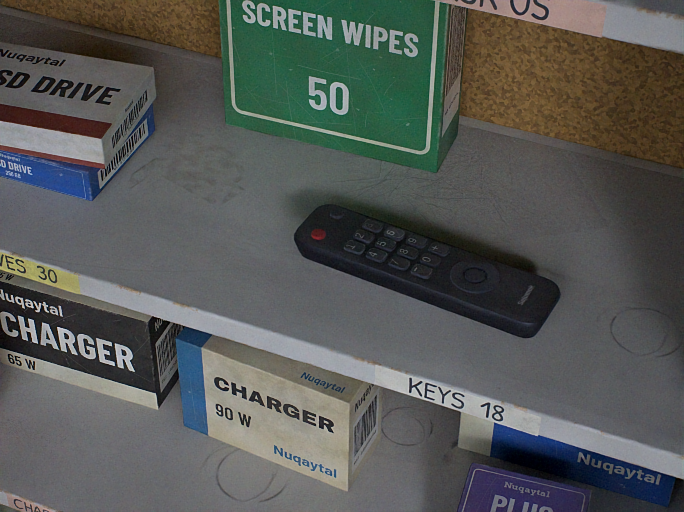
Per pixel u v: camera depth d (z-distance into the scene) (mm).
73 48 1025
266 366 988
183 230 857
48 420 1078
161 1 1008
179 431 1071
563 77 909
